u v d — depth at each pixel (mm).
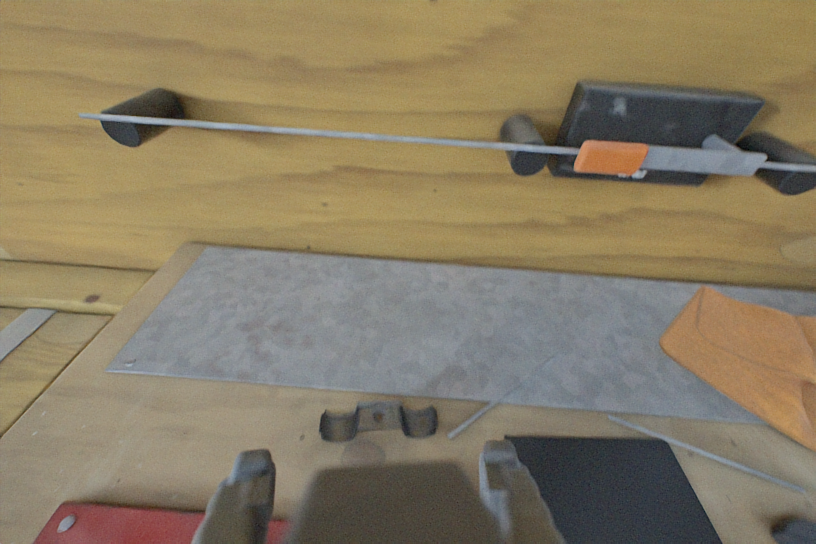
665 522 231
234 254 417
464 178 348
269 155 343
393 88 289
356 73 282
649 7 239
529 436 270
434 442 265
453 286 394
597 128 273
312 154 339
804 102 277
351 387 293
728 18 241
